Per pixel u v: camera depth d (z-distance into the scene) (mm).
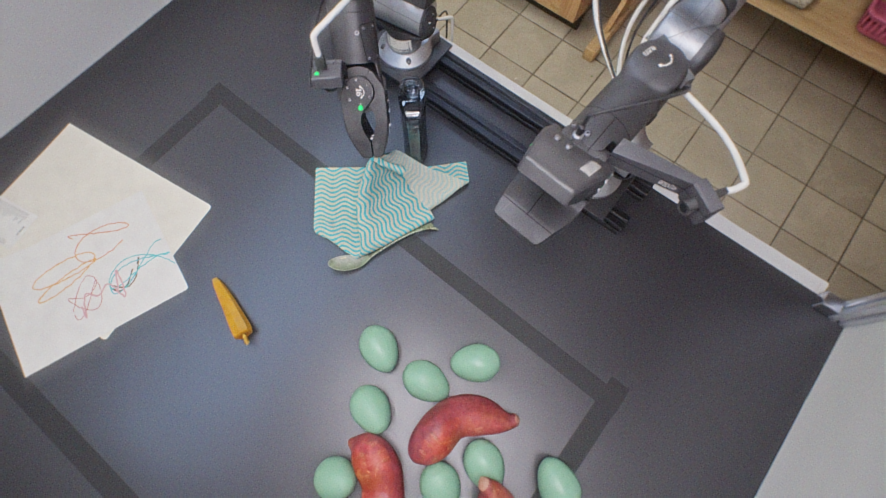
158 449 741
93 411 758
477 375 727
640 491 725
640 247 846
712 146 1712
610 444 746
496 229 856
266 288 821
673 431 752
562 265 836
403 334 797
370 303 813
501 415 713
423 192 862
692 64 551
